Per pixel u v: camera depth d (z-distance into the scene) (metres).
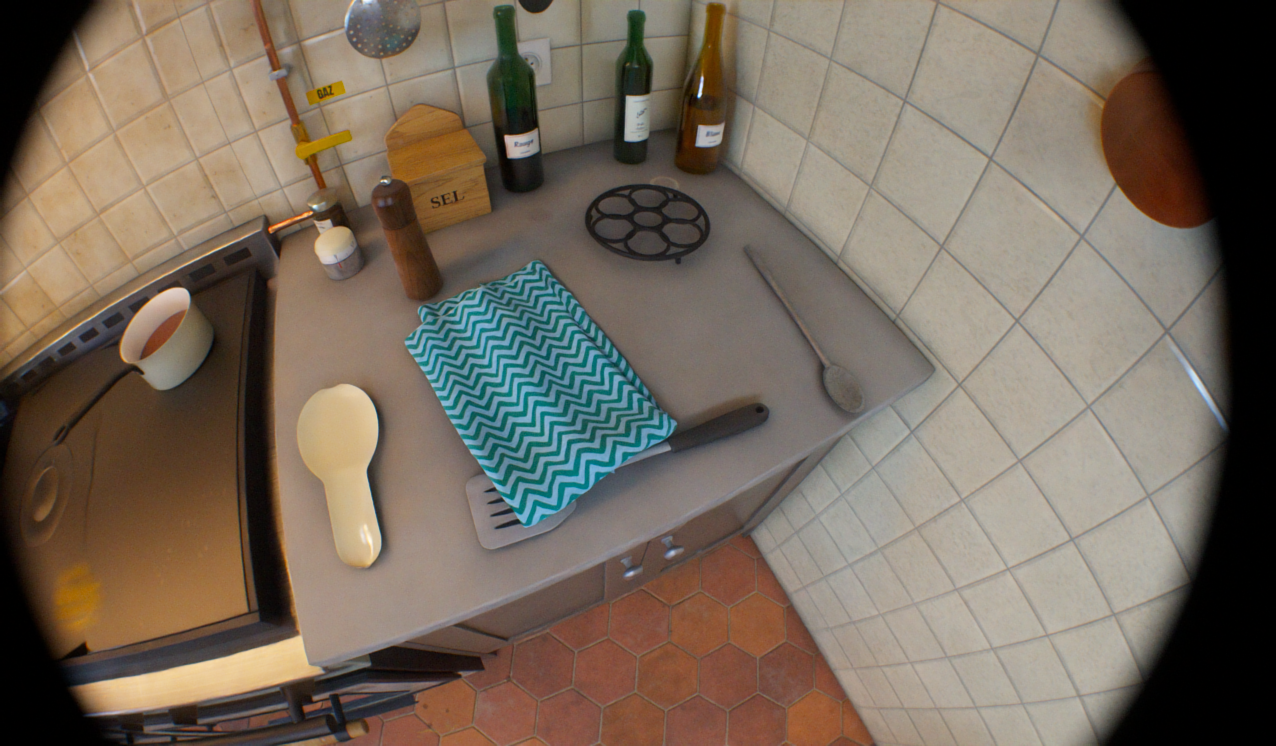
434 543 0.412
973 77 0.346
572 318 0.568
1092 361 0.326
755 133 0.711
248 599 0.361
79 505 0.383
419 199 0.635
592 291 0.610
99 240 0.487
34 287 0.435
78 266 0.483
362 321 0.578
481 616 0.635
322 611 0.364
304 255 0.664
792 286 0.624
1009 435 0.454
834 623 0.976
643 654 1.098
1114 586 0.311
